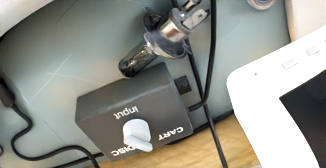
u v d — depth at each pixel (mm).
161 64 212
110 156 230
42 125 235
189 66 226
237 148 241
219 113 274
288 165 90
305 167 84
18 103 212
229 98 263
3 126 225
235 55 229
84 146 265
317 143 90
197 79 229
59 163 277
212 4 187
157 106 201
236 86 135
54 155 267
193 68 221
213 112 271
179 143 272
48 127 238
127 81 211
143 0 181
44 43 183
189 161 250
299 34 209
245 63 238
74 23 180
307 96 111
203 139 265
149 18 173
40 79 202
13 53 180
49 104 220
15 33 170
